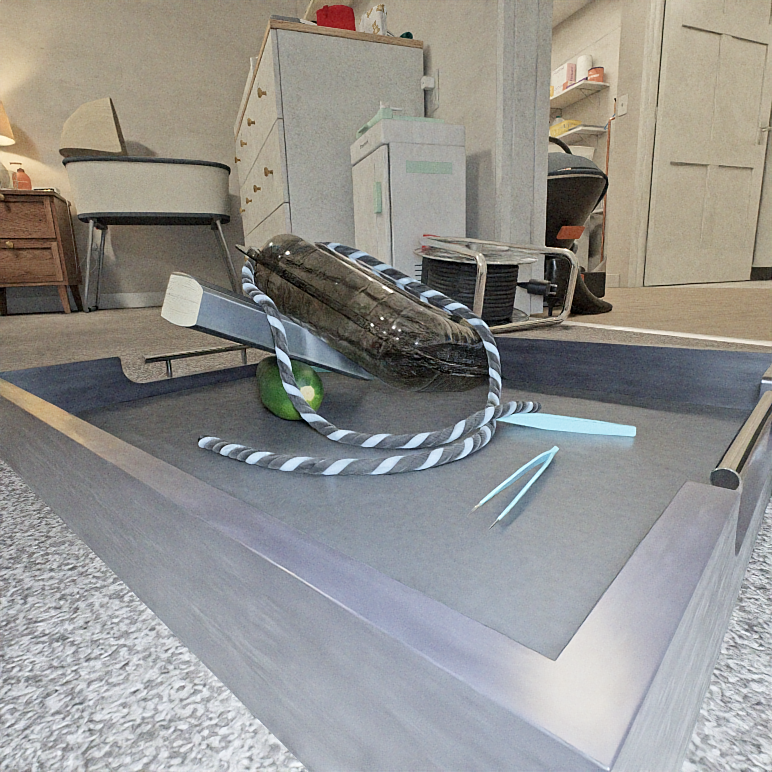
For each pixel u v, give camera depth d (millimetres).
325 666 117
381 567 204
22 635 189
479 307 999
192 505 159
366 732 110
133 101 2882
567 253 1127
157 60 2886
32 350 1079
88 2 2721
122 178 2526
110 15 2767
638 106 3052
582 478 283
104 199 2529
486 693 84
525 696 83
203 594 159
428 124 1307
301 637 122
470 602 180
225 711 152
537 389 500
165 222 2875
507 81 1285
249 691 149
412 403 464
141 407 487
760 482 233
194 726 147
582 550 211
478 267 975
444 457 307
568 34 4612
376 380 573
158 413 462
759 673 159
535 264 1422
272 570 125
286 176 1539
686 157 3167
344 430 355
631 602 105
